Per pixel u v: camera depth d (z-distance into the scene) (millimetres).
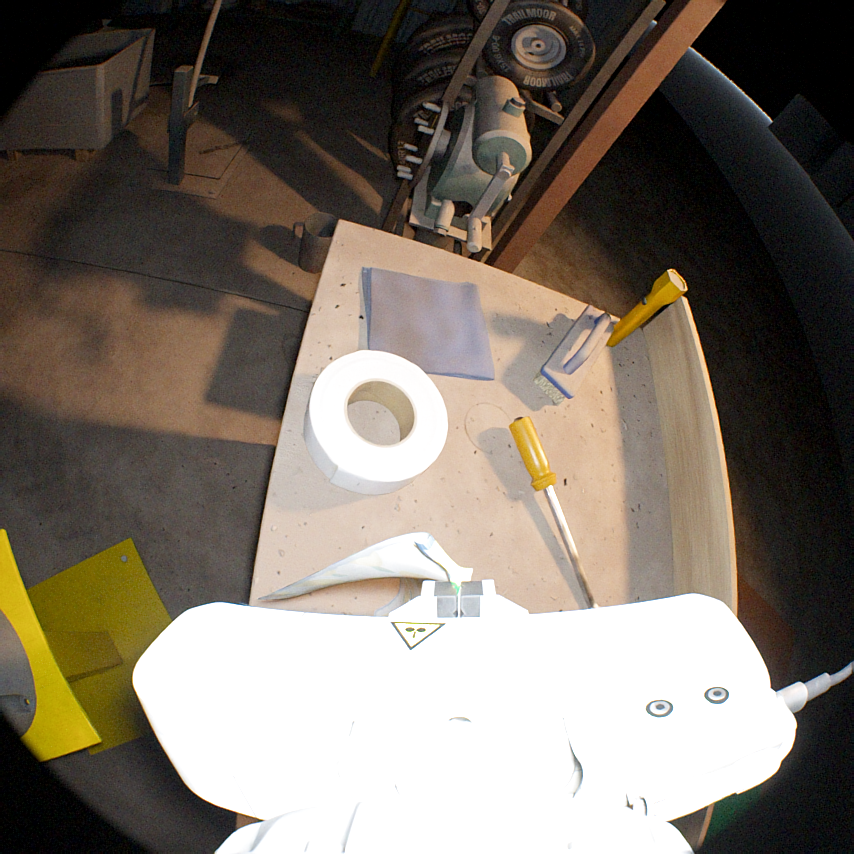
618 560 617
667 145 4501
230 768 89
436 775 90
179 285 1541
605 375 759
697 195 3999
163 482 1262
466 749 91
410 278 684
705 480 630
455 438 607
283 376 1547
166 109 1923
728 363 2661
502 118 781
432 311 674
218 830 830
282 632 142
